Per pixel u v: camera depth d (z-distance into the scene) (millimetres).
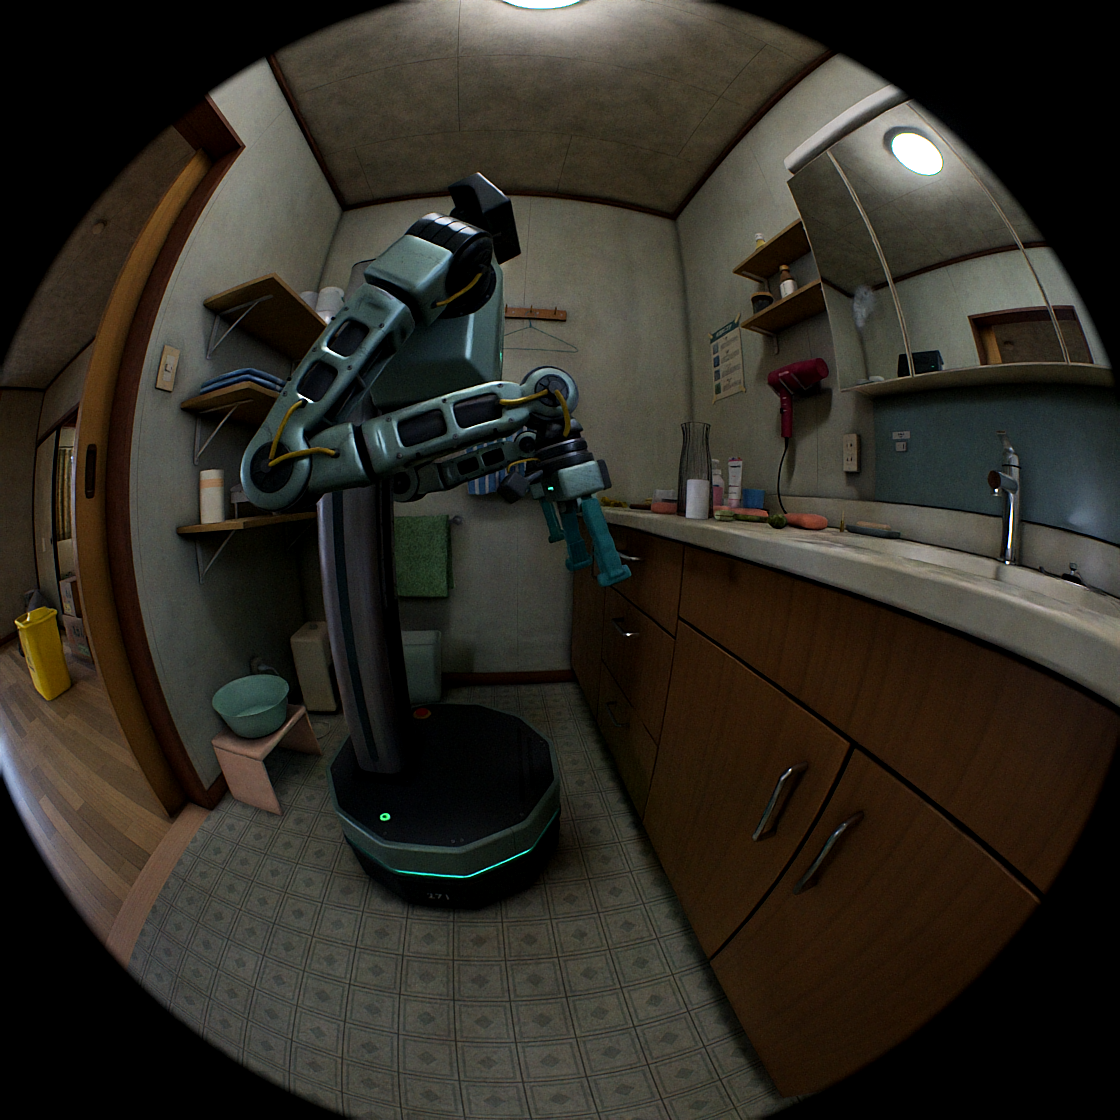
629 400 1445
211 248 408
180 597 636
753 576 414
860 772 219
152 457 490
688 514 683
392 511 640
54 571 909
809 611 317
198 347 554
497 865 530
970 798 97
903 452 523
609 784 975
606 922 515
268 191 477
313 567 1378
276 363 992
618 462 1489
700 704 528
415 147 725
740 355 1077
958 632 151
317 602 1407
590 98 513
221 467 798
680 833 536
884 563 216
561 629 1589
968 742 118
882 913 121
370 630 572
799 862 255
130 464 414
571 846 741
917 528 505
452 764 703
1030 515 225
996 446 282
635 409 1456
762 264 756
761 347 960
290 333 874
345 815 505
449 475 809
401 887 485
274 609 1152
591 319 1353
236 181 307
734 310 1052
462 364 451
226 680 809
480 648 1552
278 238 689
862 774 216
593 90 465
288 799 736
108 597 415
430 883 485
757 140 512
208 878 354
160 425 495
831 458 761
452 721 867
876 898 138
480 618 1528
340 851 620
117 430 365
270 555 1132
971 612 131
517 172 997
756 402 1044
